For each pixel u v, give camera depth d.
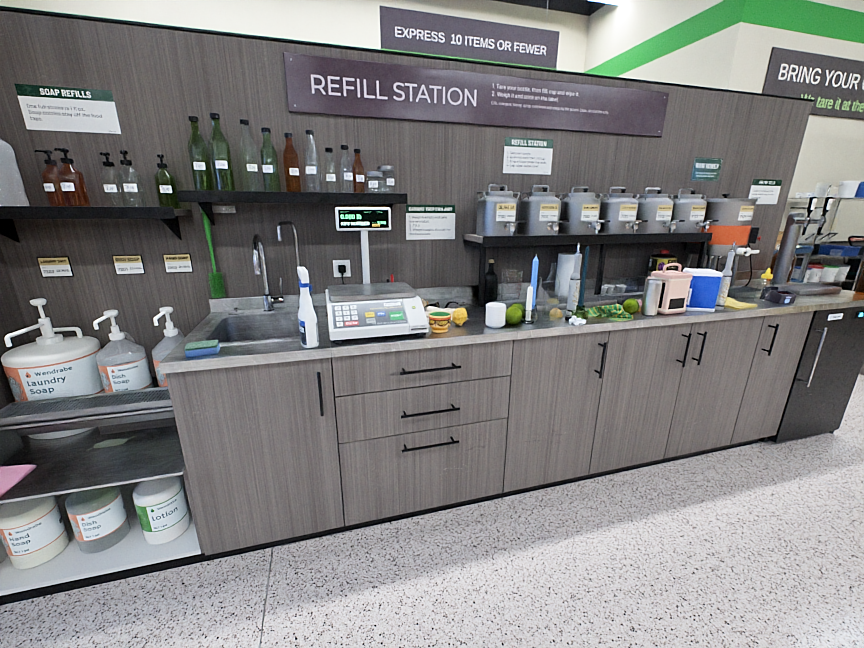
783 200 2.582
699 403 1.982
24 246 1.538
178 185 1.622
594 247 2.277
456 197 1.964
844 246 5.192
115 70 1.463
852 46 4.613
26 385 1.420
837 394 2.292
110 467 1.333
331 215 1.823
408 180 1.875
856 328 2.159
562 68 6.390
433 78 1.759
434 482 1.653
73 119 1.468
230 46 1.538
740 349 1.951
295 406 1.382
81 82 1.446
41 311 1.479
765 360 2.029
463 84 1.802
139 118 1.524
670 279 1.714
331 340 1.408
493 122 1.890
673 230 2.000
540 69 1.892
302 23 5.247
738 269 2.648
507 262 2.148
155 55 1.483
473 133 1.896
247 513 1.450
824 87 4.642
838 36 4.513
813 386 2.203
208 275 1.751
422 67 1.734
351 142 1.758
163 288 1.716
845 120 4.912
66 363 1.461
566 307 1.847
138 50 1.465
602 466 1.915
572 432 1.793
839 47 4.565
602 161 2.132
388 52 1.691
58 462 1.358
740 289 2.245
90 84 1.455
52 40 1.392
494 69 1.839
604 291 2.164
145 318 1.730
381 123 1.770
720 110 2.248
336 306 1.422
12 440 1.398
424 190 1.909
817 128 4.823
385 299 1.495
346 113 1.702
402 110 1.762
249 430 1.360
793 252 2.331
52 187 1.426
